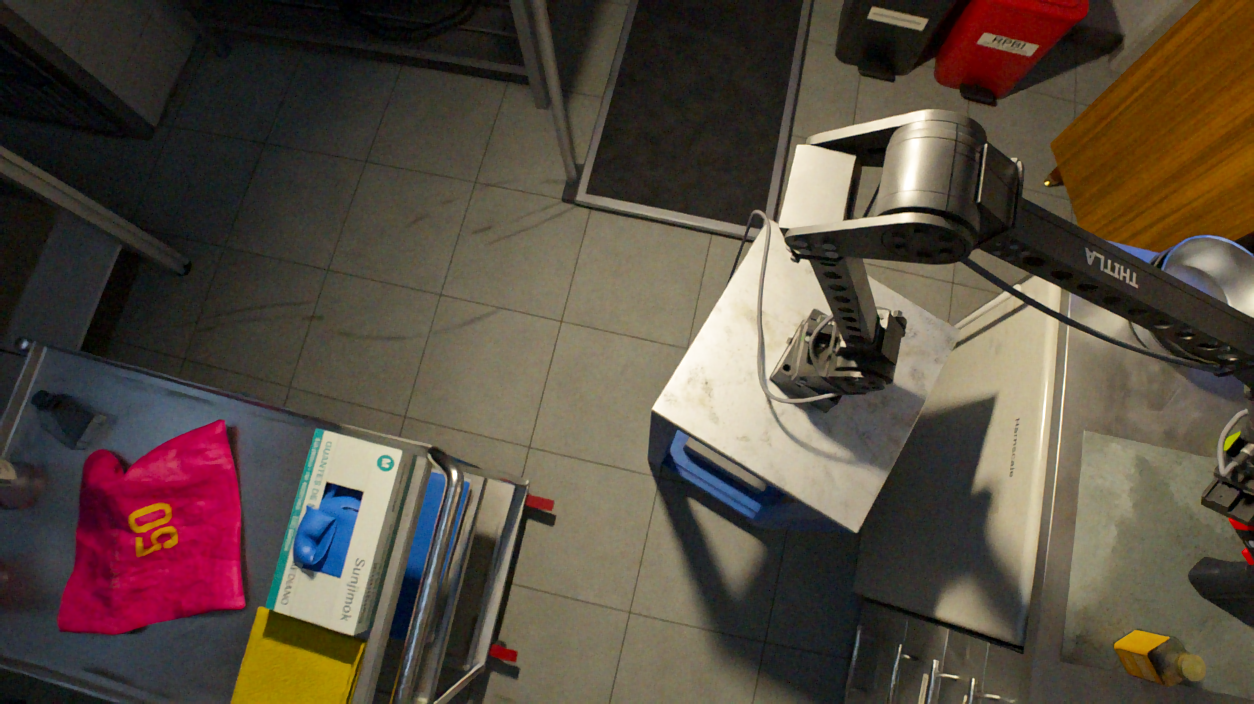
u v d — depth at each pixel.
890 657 1.367
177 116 2.077
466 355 1.881
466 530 1.316
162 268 1.953
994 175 0.451
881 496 1.624
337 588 0.875
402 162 2.022
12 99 2.106
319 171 2.020
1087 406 0.930
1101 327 0.957
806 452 0.963
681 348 1.880
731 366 0.993
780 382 0.969
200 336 1.902
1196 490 0.897
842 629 1.701
